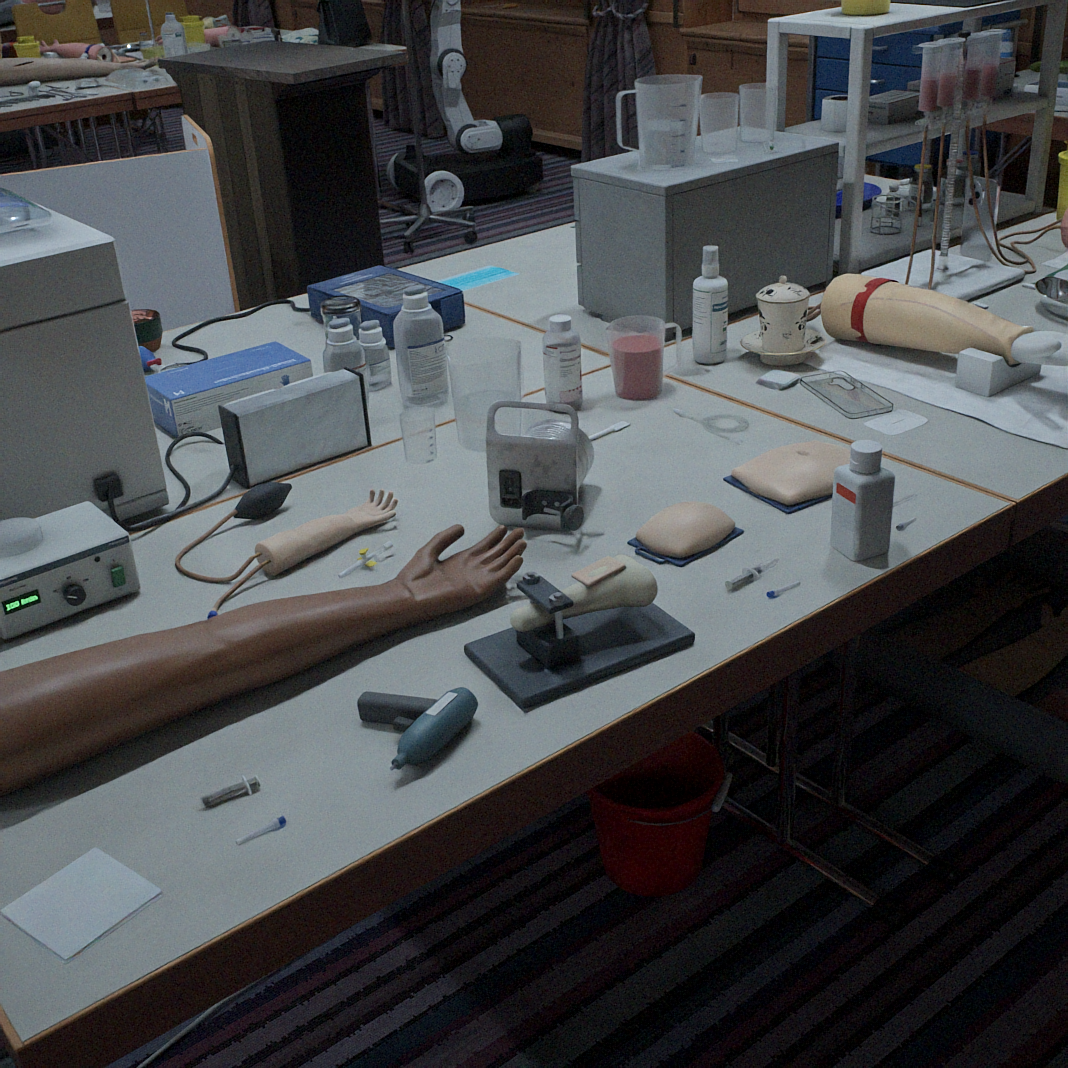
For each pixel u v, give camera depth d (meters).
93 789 1.261
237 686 1.352
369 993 1.980
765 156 2.307
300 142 4.408
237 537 1.712
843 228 2.511
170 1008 1.074
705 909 2.098
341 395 1.887
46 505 1.673
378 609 1.444
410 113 7.823
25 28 6.345
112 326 1.649
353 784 1.248
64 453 1.665
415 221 5.715
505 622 1.492
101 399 1.672
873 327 2.133
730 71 5.914
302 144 4.416
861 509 1.538
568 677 1.363
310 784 1.251
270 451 1.844
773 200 2.329
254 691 1.395
